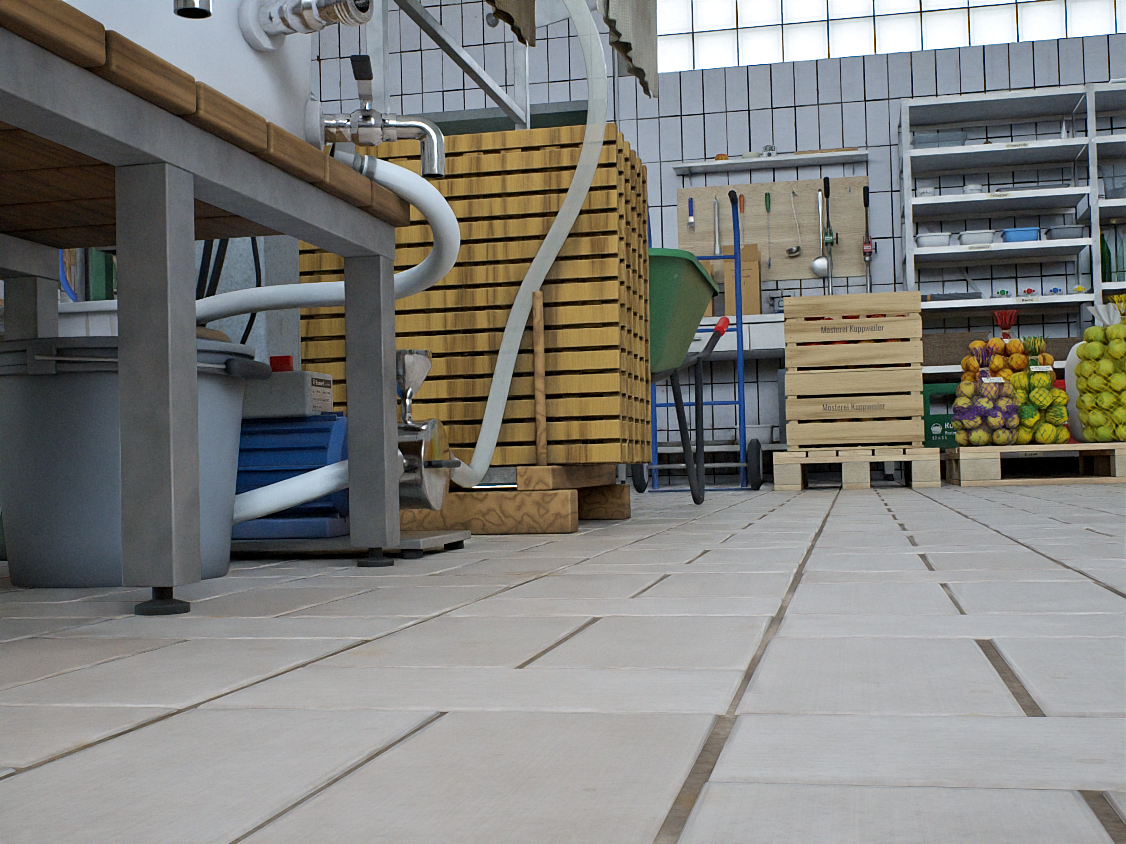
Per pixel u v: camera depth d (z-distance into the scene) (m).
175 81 1.040
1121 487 4.254
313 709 0.623
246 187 1.195
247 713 0.608
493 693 0.645
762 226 7.497
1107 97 6.859
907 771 0.461
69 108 0.925
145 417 1.058
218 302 1.807
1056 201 6.986
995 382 5.032
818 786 0.443
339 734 0.553
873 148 7.401
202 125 1.109
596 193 2.314
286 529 1.749
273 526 1.753
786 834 0.387
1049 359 5.417
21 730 0.581
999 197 6.705
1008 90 7.263
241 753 0.520
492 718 0.580
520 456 2.295
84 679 0.726
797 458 5.081
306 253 2.426
